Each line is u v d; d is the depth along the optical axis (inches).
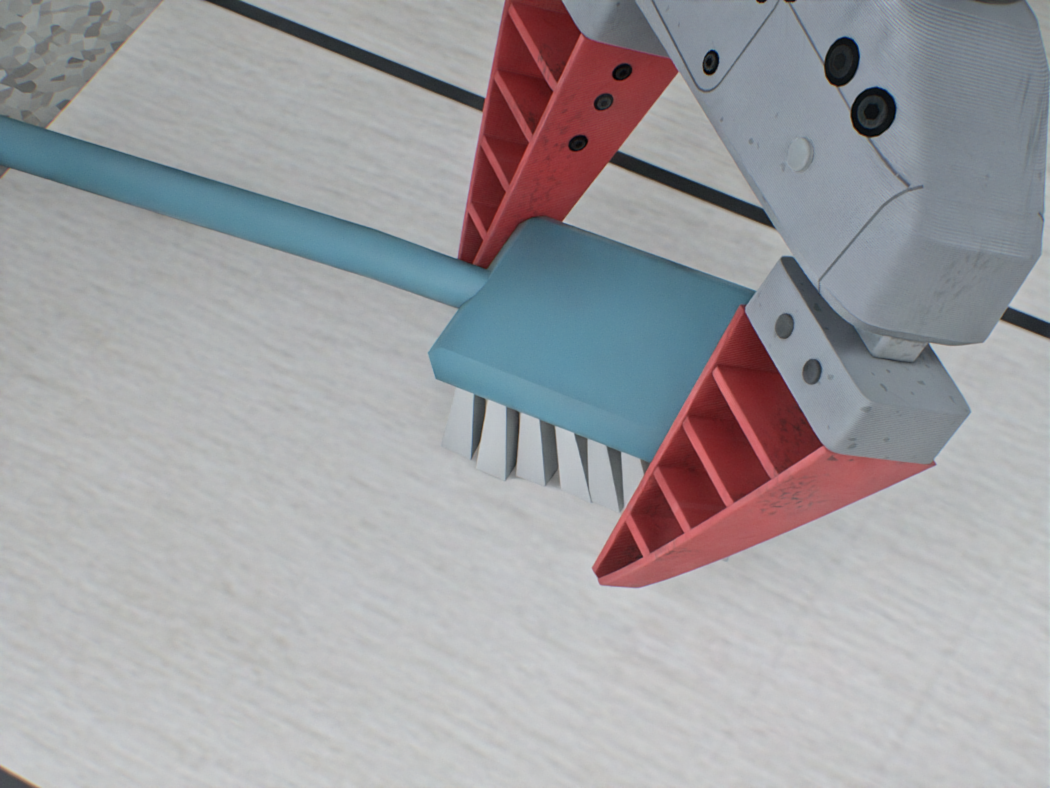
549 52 19.86
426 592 19.74
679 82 22.50
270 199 20.88
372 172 22.29
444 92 22.74
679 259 21.36
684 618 19.35
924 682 18.81
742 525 17.73
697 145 22.06
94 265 22.03
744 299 19.41
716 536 17.89
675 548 18.05
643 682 19.07
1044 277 20.83
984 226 16.29
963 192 16.19
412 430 20.65
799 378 16.80
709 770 18.59
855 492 17.39
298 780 18.92
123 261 22.02
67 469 20.81
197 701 19.41
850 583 19.37
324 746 19.06
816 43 16.59
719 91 17.36
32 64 23.60
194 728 19.28
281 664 19.51
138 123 22.94
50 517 20.55
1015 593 19.16
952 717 18.62
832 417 16.50
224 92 23.04
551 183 20.18
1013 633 18.97
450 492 20.26
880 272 16.11
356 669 19.42
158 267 21.94
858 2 16.30
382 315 21.36
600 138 20.02
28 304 21.86
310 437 20.72
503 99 20.49
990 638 18.96
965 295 16.48
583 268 19.80
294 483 20.47
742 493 17.58
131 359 21.39
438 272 20.01
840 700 18.80
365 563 19.96
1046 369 20.30
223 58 23.29
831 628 19.16
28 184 22.66
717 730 18.77
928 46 16.09
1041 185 16.67
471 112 22.57
